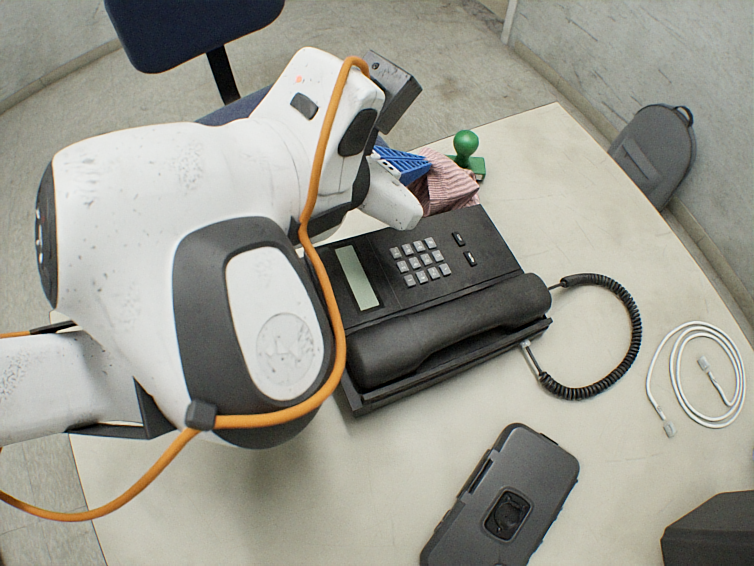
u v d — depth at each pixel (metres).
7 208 1.444
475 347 0.362
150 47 0.765
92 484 0.336
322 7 1.985
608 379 0.367
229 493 0.340
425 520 0.329
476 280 0.391
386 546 0.319
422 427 0.366
